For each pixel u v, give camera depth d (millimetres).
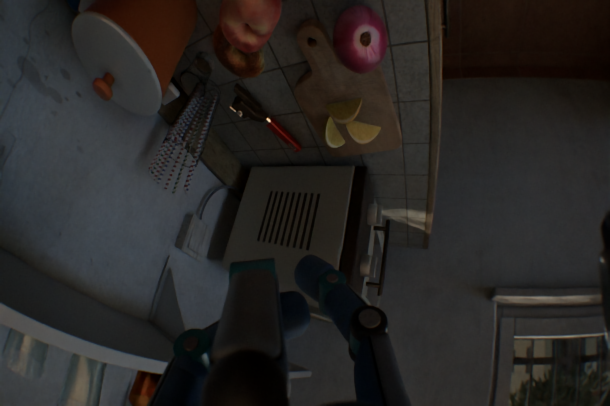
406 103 400
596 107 618
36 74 292
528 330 579
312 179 598
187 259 609
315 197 571
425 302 794
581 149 627
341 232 502
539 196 694
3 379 204
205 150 639
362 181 532
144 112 373
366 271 484
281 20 362
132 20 260
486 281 704
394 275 899
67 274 347
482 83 1038
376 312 87
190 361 73
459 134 1002
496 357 622
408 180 561
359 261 492
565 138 691
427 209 625
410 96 386
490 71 1033
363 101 410
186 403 61
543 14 702
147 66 283
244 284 62
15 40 249
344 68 373
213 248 691
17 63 259
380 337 77
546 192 680
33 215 297
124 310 447
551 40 752
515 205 744
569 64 759
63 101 343
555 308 553
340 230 505
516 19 803
